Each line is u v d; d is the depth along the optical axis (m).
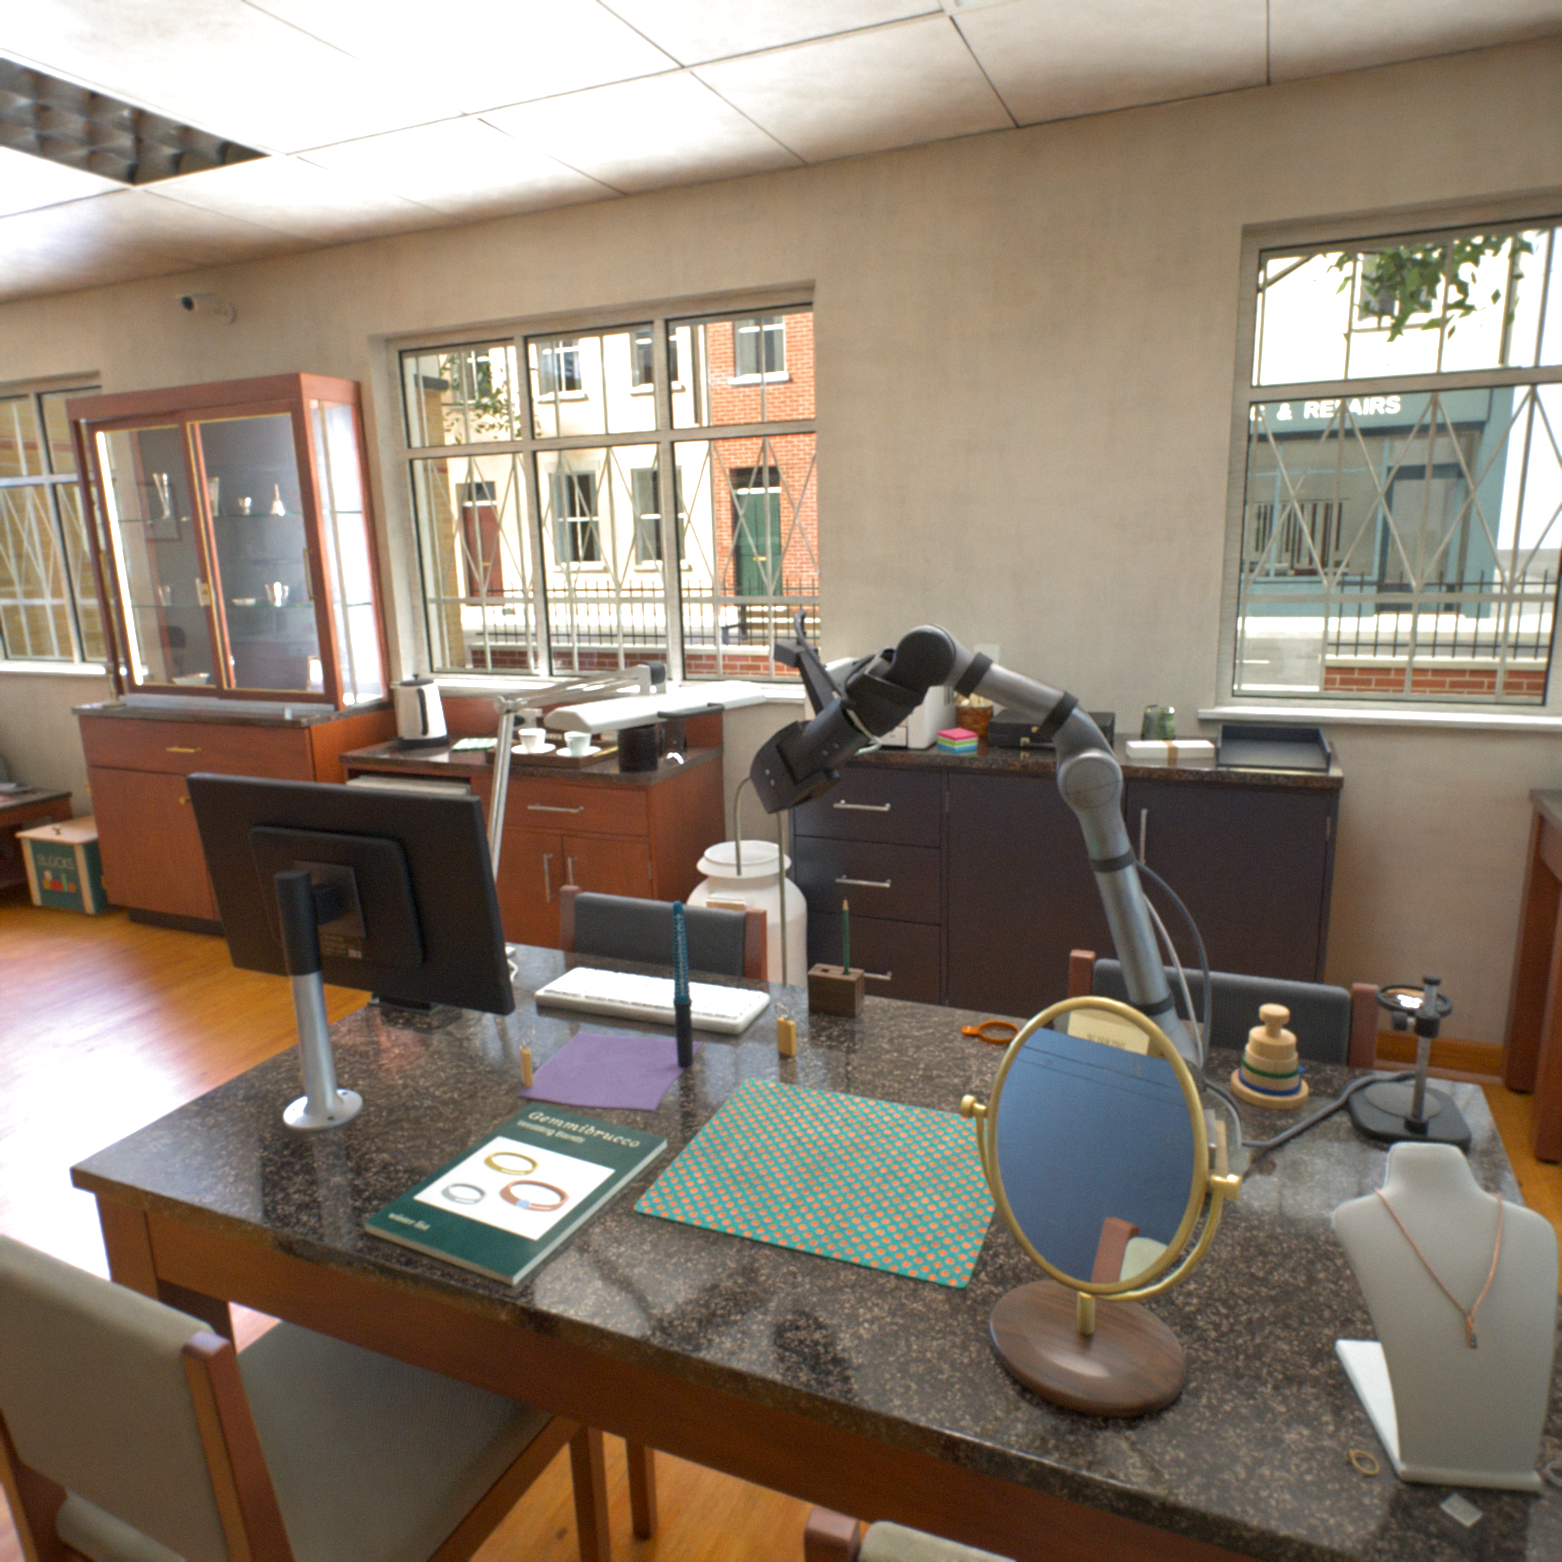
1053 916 2.833
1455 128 2.510
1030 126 2.838
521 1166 1.274
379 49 2.294
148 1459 0.975
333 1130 1.388
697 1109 1.413
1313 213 2.652
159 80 2.413
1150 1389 0.915
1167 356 2.844
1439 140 2.526
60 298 4.369
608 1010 1.693
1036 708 1.183
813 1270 1.099
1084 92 2.630
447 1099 1.457
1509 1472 0.832
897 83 2.544
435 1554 1.154
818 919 3.109
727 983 1.807
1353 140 2.590
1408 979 2.935
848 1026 1.637
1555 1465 0.850
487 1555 1.622
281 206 3.330
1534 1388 0.825
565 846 3.346
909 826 2.939
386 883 1.373
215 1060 3.218
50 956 4.087
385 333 3.801
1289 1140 1.304
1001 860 2.857
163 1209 1.263
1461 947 2.867
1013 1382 0.947
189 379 4.190
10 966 3.999
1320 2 2.207
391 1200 1.236
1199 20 2.269
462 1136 1.365
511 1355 1.107
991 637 3.182
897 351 3.114
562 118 2.703
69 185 3.091
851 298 3.134
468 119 2.684
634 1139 1.325
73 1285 0.982
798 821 3.068
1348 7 2.231
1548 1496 0.823
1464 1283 0.844
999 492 3.086
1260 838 2.591
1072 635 3.090
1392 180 2.577
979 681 1.187
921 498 3.177
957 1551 0.702
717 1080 1.486
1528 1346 0.828
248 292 3.989
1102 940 2.796
